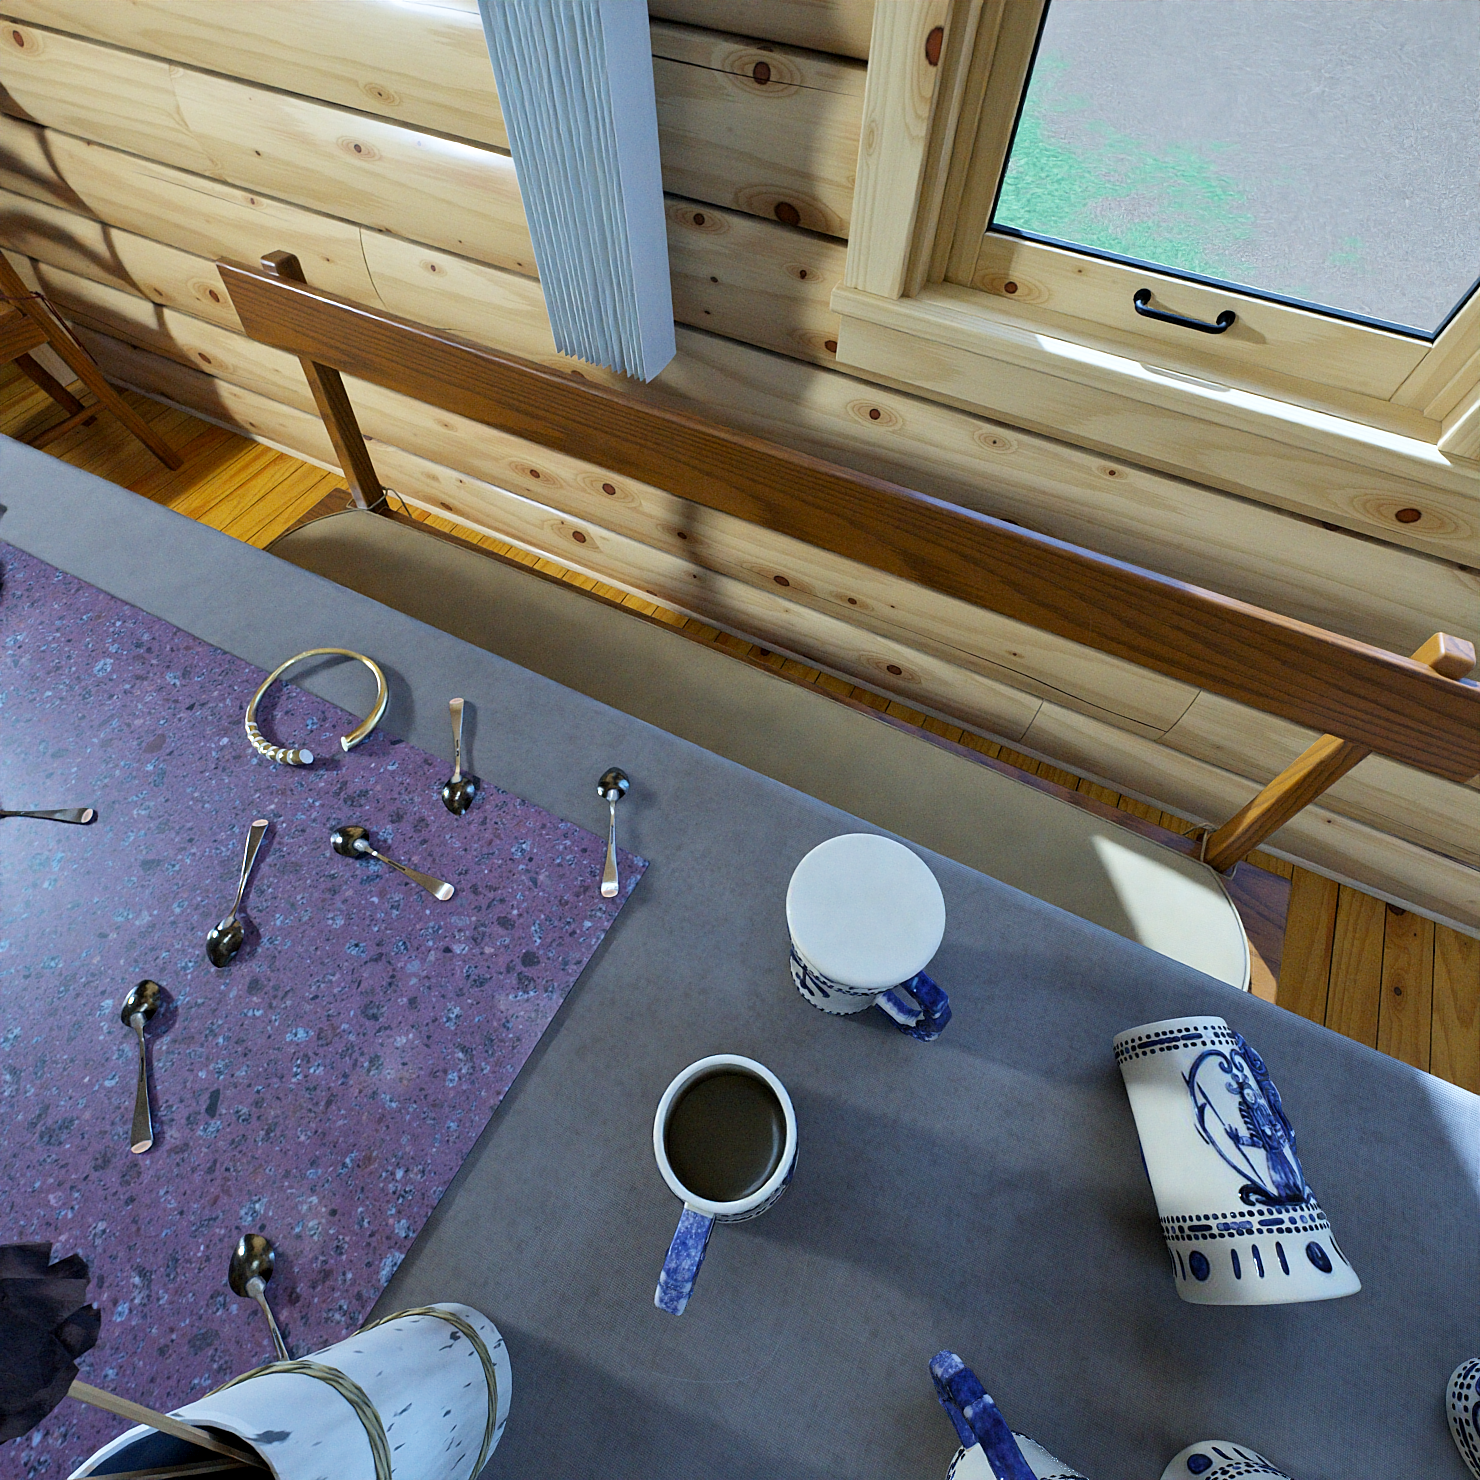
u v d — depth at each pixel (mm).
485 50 971
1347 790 1281
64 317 2082
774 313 1072
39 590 822
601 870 666
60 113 1429
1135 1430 480
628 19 784
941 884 662
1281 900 979
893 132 815
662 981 620
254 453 2086
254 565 842
